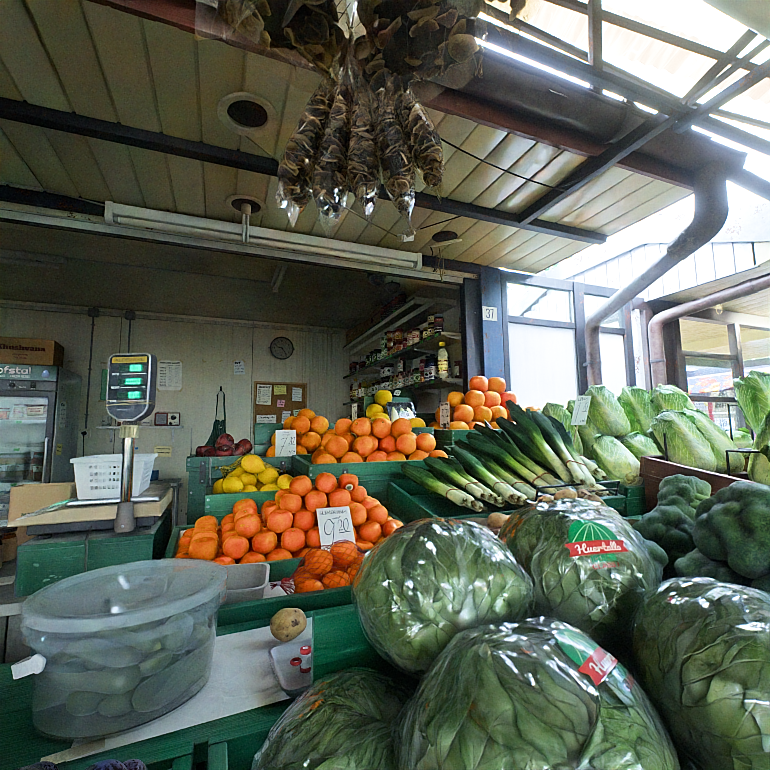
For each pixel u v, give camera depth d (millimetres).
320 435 1967
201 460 1652
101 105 1330
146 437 4019
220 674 587
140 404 1142
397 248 2400
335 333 4818
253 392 4434
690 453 1401
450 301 2997
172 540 1115
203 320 4300
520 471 1538
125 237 1948
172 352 4184
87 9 1031
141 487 1236
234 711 508
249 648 658
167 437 4086
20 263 2760
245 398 4398
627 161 1671
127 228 1950
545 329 2820
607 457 1612
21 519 1065
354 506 1175
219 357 4344
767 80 1968
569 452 1539
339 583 888
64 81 1239
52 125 1359
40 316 3808
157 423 3962
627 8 1636
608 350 3022
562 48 1723
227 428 4300
